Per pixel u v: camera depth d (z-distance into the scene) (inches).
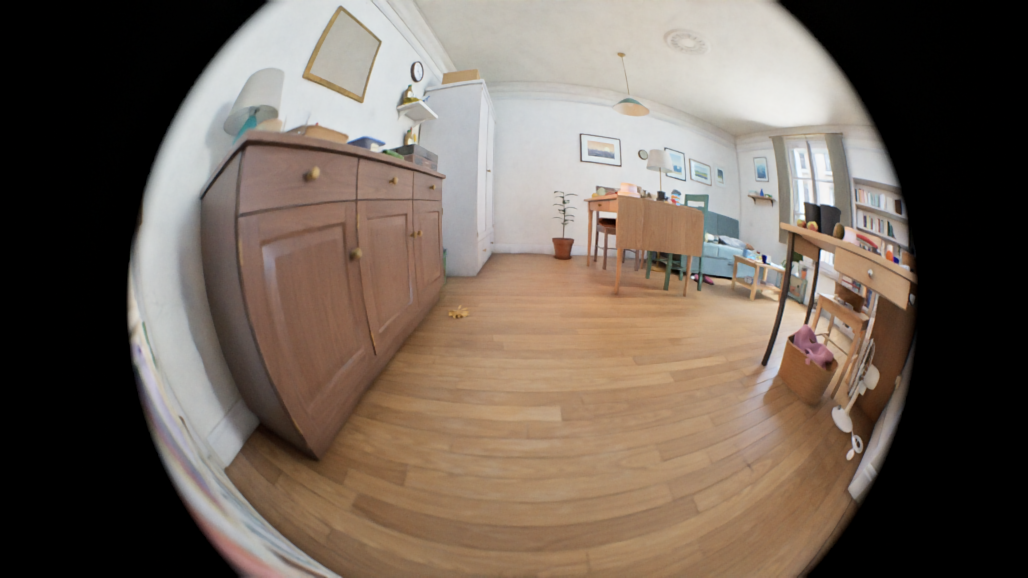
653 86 84.38
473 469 22.49
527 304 68.71
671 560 9.05
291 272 16.57
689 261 72.86
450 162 81.36
